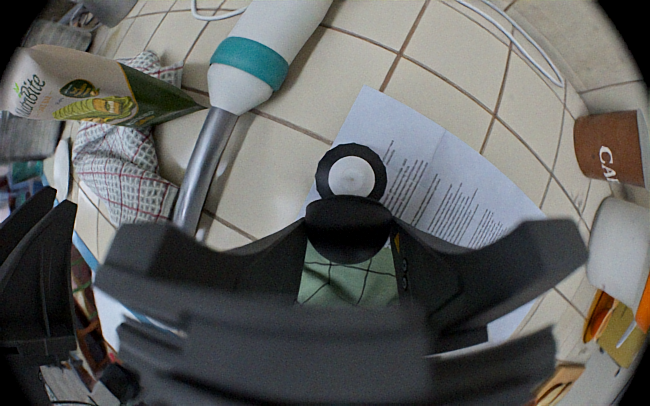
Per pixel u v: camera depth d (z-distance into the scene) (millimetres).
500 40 125
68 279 61
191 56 162
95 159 146
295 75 160
